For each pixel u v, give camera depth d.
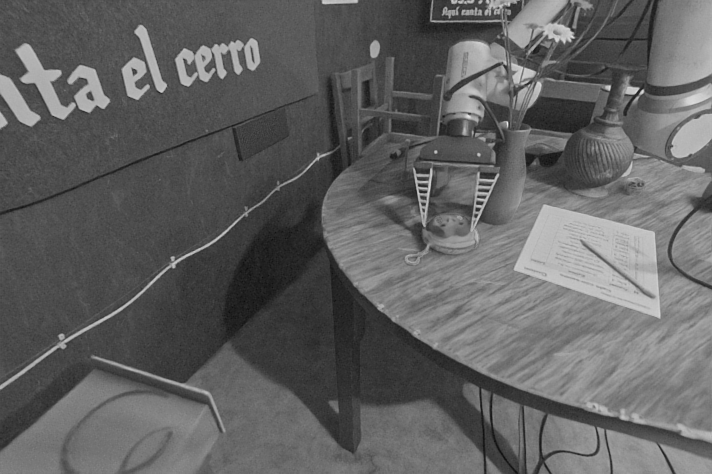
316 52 1.520
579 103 1.856
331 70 1.651
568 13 1.698
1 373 0.798
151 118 0.926
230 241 1.327
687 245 0.701
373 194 0.894
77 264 0.868
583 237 0.726
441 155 0.691
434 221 0.693
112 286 0.963
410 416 1.184
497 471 1.038
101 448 0.346
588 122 1.877
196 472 0.391
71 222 0.834
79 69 0.749
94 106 0.792
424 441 1.116
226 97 1.126
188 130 1.033
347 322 0.798
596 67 1.546
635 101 0.862
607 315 0.549
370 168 1.031
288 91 1.380
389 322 0.556
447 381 1.291
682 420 0.417
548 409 0.448
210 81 1.060
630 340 0.508
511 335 0.520
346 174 0.997
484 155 0.673
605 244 0.705
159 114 0.943
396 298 0.583
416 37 2.062
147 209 1.005
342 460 1.071
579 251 0.687
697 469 1.073
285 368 1.340
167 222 1.073
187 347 1.263
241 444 1.110
